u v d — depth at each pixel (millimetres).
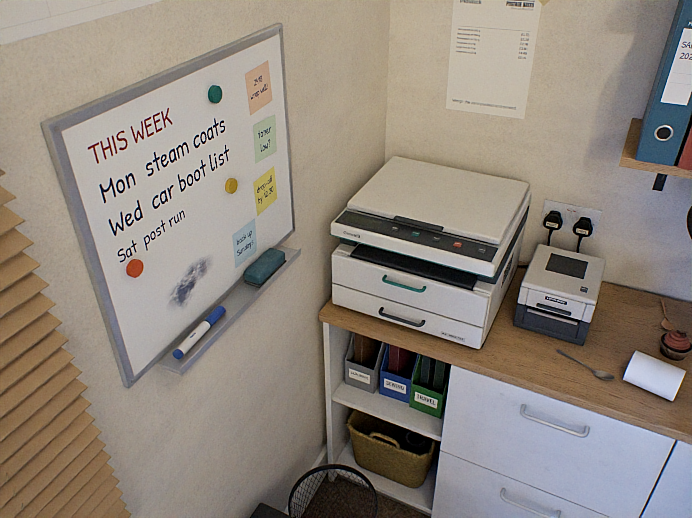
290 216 1310
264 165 1160
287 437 1656
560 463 1441
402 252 1367
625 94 1406
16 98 679
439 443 1947
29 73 686
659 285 1613
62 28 709
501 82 1517
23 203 721
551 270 1458
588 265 1476
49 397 773
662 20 1299
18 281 710
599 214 1575
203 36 932
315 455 1906
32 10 670
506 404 1419
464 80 1557
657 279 1606
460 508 1710
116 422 979
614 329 1495
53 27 697
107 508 940
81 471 884
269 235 1247
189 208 984
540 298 1422
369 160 1683
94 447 885
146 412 1045
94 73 765
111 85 794
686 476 1293
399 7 1535
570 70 1431
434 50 1552
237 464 1418
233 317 1101
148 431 1064
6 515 768
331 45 1312
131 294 911
